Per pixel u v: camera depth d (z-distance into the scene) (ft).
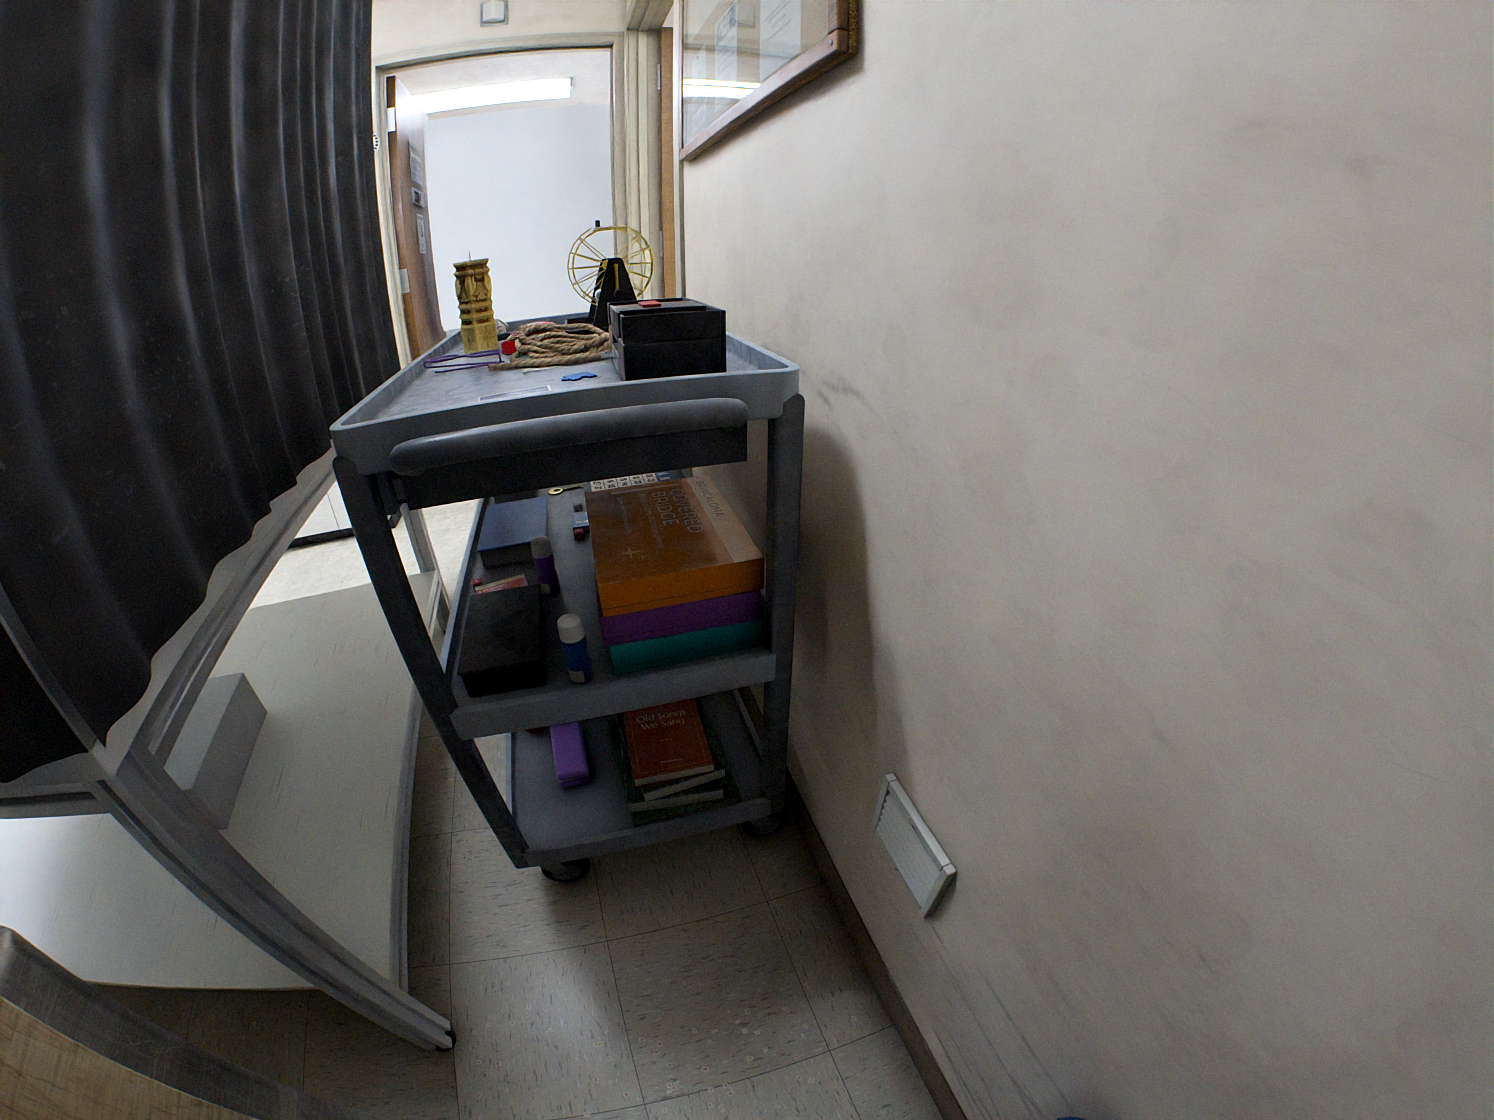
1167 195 0.677
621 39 5.606
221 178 1.228
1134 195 0.738
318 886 2.082
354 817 2.496
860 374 1.853
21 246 0.432
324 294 2.376
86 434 0.746
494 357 2.817
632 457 2.110
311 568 6.210
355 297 2.982
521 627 2.480
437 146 6.377
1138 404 0.865
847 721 2.465
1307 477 0.579
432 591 4.543
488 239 7.445
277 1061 1.639
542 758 3.369
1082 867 1.118
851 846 2.639
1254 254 0.570
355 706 3.239
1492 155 0.182
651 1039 2.261
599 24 5.416
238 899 1.073
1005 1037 1.414
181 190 1.014
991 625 1.406
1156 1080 0.790
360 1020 2.032
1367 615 0.503
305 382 2.118
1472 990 0.226
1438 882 0.342
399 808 2.638
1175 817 0.860
